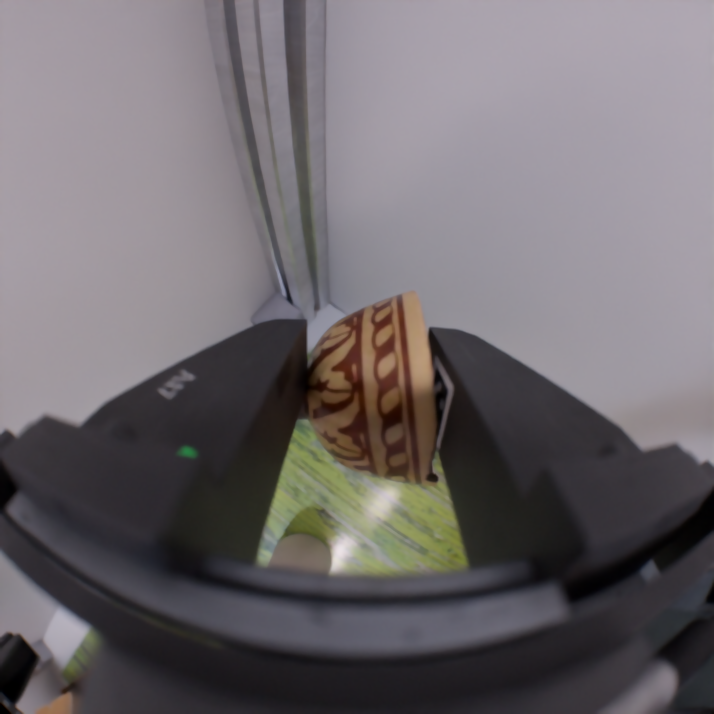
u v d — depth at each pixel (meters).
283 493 0.264
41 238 0.074
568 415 0.052
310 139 0.141
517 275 0.145
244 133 0.127
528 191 0.104
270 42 0.074
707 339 0.074
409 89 0.097
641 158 0.057
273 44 0.075
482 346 0.085
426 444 0.079
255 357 0.069
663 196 0.060
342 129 0.138
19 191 0.051
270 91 0.096
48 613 0.126
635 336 0.111
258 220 0.199
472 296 0.183
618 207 0.079
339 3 0.068
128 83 0.063
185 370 0.061
